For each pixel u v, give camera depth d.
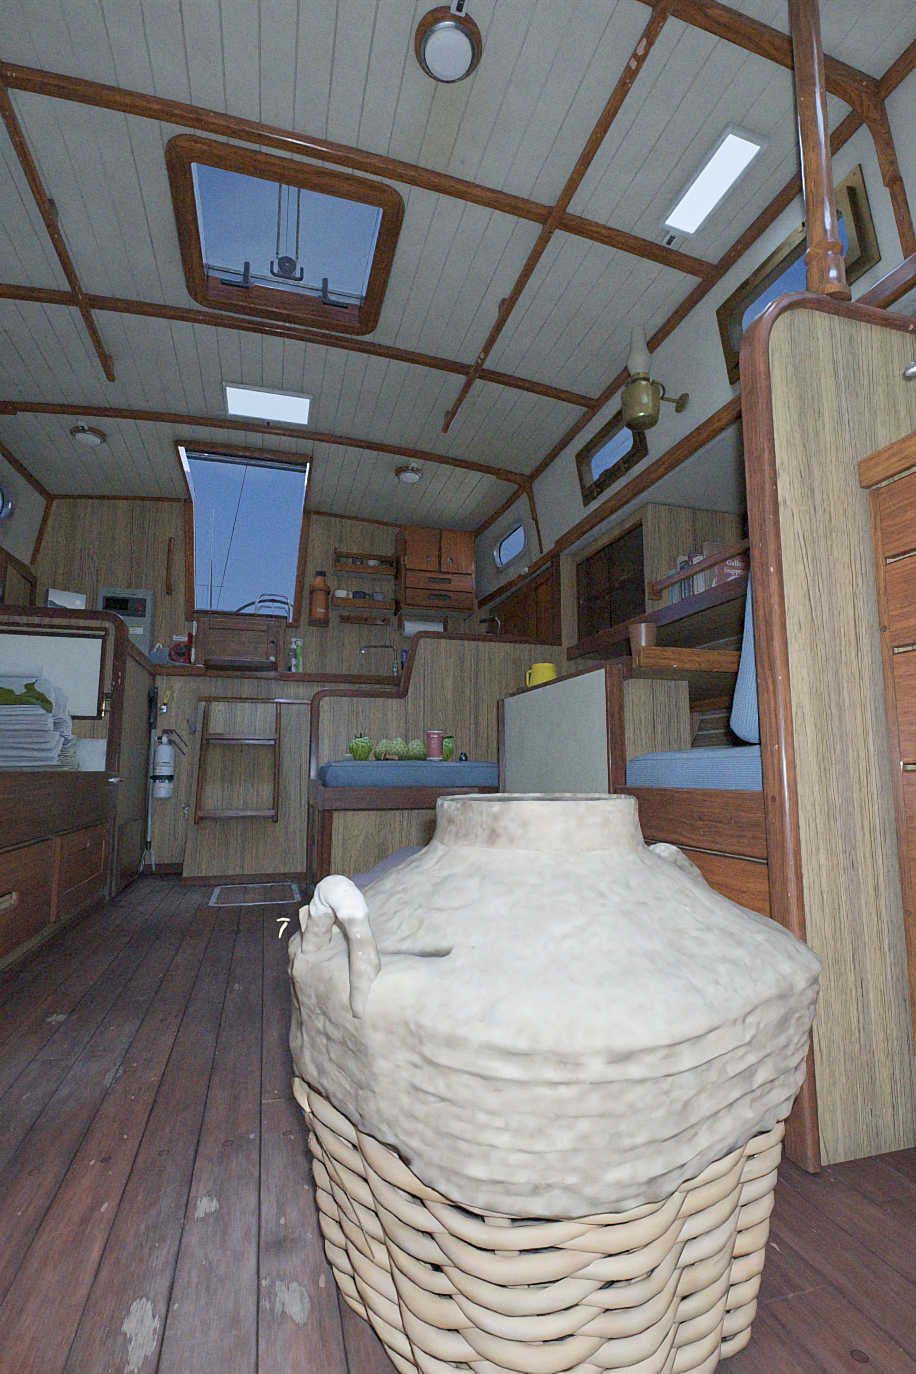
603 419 2.511
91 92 1.419
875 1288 0.581
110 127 1.521
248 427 2.813
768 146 1.516
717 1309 0.486
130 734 2.610
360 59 1.384
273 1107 0.896
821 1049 0.781
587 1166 0.393
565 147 1.559
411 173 1.617
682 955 0.478
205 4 1.283
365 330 2.197
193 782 2.871
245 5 1.285
